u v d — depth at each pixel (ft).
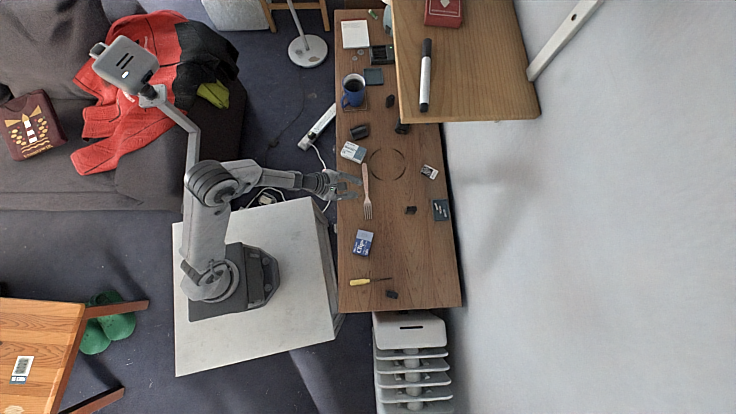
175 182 3.654
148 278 4.846
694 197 0.815
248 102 5.882
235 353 3.000
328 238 4.639
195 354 2.992
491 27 1.632
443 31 1.619
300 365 4.501
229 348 3.013
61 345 3.396
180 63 3.794
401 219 2.870
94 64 1.615
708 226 0.785
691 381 0.841
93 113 3.961
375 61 3.351
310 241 3.354
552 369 1.478
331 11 6.628
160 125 3.683
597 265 1.165
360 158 2.957
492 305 2.152
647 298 0.963
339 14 3.636
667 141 0.881
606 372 1.142
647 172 0.946
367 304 2.631
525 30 1.593
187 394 4.363
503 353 2.008
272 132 5.689
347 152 2.975
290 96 5.940
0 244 4.972
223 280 2.331
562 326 1.389
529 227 1.631
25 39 3.460
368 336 4.638
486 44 1.596
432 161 3.061
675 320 0.878
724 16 0.733
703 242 0.798
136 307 4.480
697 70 0.795
